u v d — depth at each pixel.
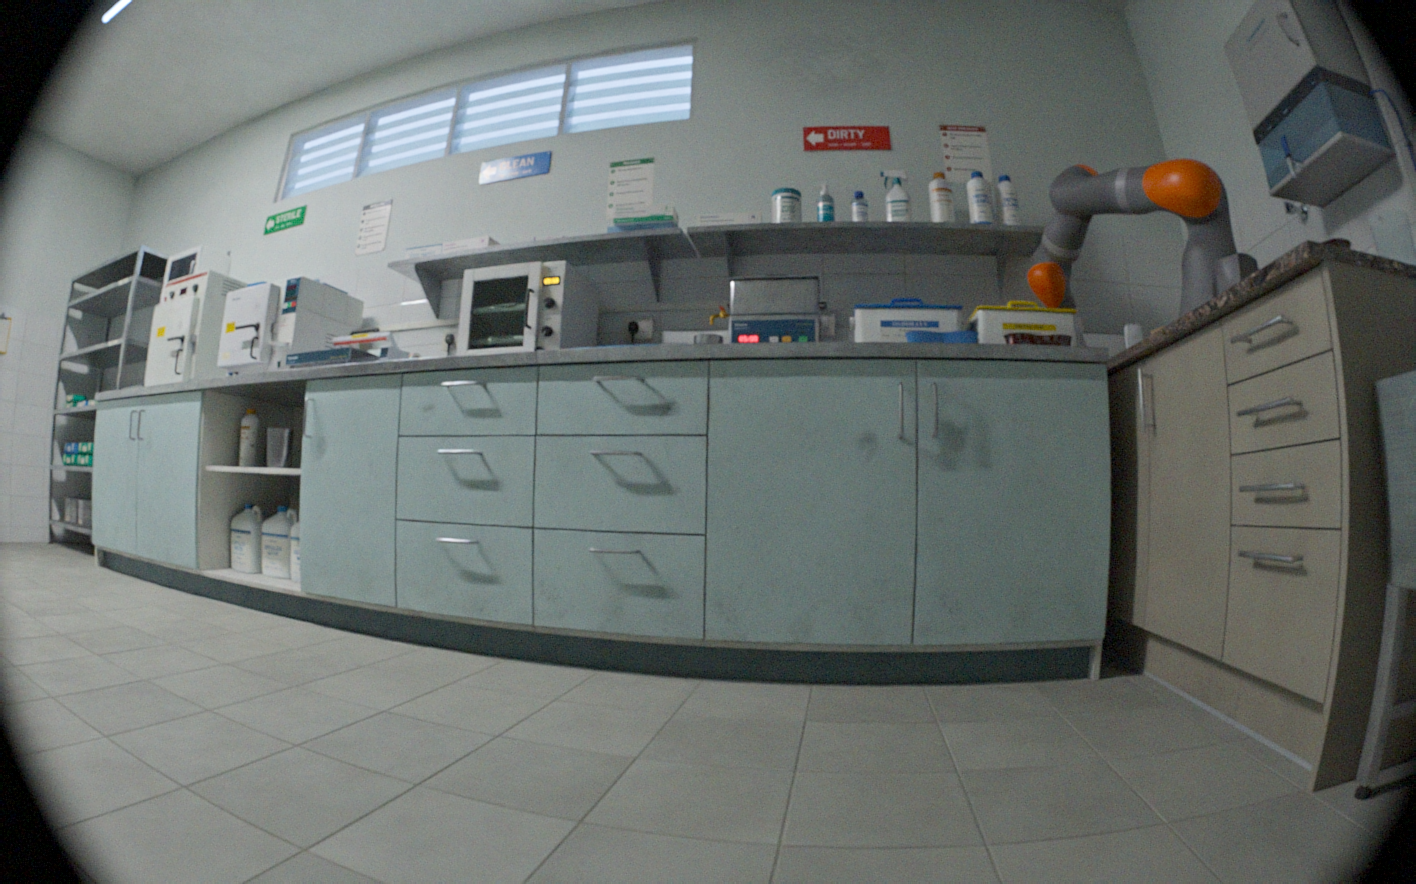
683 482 1.826
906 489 1.723
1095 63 2.280
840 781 1.096
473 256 2.430
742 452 1.804
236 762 0.872
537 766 1.121
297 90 2.950
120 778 0.662
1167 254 2.184
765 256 2.462
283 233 2.939
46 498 2.797
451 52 2.833
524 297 2.487
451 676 1.670
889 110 2.425
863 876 0.757
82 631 1.321
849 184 2.432
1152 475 1.534
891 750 1.240
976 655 1.720
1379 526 0.697
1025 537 1.657
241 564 2.299
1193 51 1.765
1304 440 0.851
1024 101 2.330
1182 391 1.352
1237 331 1.076
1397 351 0.703
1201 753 0.976
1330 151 0.968
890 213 2.249
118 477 2.326
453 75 2.813
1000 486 1.679
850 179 2.433
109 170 3.079
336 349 2.134
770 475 1.787
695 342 2.085
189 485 2.197
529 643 1.943
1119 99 2.254
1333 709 0.690
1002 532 1.670
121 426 2.343
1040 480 1.661
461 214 2.721
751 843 0.869
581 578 1.857
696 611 1.795
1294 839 0.577
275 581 2.199
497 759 1.132
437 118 4.495
